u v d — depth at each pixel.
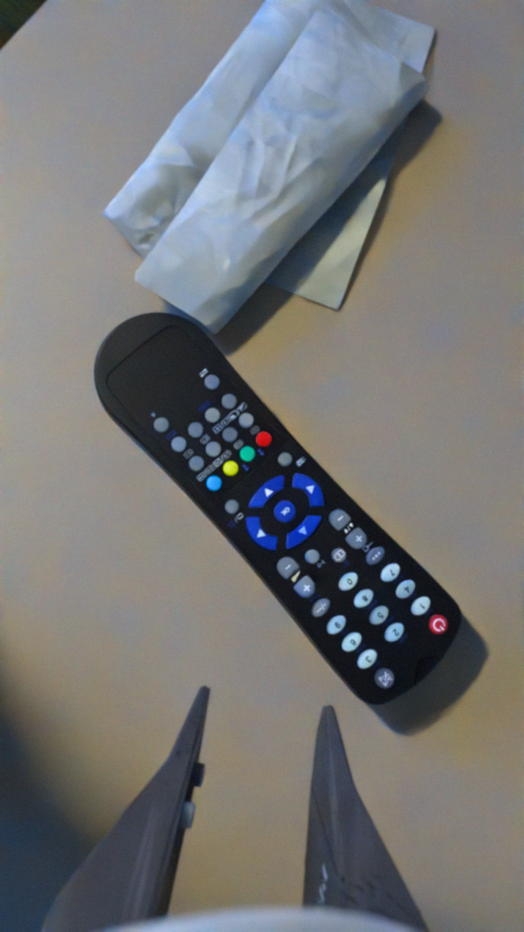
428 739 0.333
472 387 0.365
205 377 0.329
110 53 0.374
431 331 0.368
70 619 0.325
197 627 0.330
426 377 0.363
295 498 0.323
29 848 0.307
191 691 0.325
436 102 0.391
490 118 0.393
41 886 0.305
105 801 0.314
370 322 0.365
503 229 0.382
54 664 0.321
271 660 0.331
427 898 0.321
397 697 0.314
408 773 0.330
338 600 0.317
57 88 0.368
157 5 0.382
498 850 0.328
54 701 0.318
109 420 0.342
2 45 1.200
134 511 0.336
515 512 0.356
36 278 0.350
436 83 0.393
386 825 0.325
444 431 0.359
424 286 0.371
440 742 0.333
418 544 0.348
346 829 0.171
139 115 0.370
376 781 0.327
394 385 0.361
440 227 0.378
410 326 0.367
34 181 0.358
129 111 0.370
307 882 0.193
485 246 0.379
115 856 0.156
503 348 0.370
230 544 0.338
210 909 0.311
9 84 0.365
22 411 0.338
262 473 0.323
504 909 0.324
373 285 0.368
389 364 0.362
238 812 0.319
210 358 0.330
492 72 0.398
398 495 0.351
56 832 0.309
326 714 0.204
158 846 0.160
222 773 0.321
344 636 0.315
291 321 0.360
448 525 0.351
